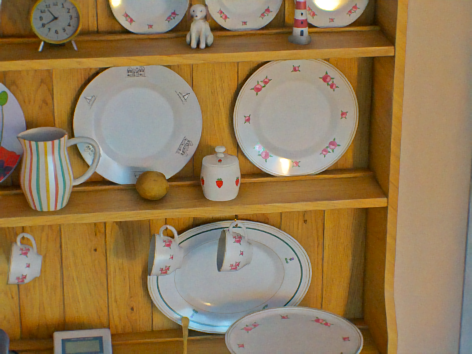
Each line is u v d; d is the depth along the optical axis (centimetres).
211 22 266.4
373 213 280.7
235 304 288.4
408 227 293.7
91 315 287.0
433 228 294.7
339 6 267.2
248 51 252.3
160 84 268.3
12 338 286.5
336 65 273.5
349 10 267.2
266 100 273.2
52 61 247.4
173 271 283.4
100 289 285.0
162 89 268.9
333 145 276.9
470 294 300.3
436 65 280.4
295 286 287.6
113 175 271.9
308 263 286.1
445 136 286.8
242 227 267.5
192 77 270.3
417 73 280.5
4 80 265.8
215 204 264.1
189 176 278.1
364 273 292.3
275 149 276.1
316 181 275.6
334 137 276.5
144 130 271.5
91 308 286.4
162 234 266.3
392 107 260.0
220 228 281.7
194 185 273.5
